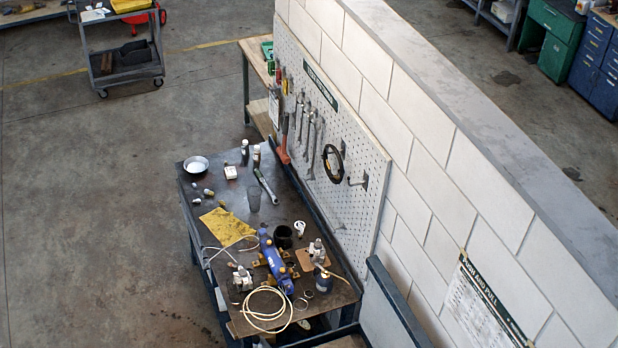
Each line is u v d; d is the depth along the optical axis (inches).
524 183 59.55
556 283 56.67
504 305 66.80
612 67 199.84
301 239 121.71
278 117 131.35
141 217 173.36
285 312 107.89
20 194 179.62
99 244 164.92
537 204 57.25
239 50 246.02
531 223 59.39
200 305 149.90
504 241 64.54
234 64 237.65
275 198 128.66
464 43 253.86
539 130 206.95
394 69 80.79
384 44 81.25
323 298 110.36
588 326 52.57
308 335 134.58
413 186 83.57
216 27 261.22
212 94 221.58
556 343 58.01
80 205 176.61
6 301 148.08
